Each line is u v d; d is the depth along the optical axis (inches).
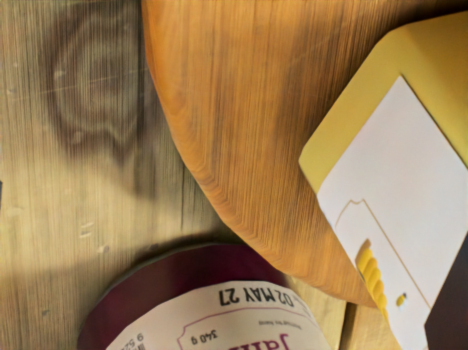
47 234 14.17
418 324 10.31
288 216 12.72
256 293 14.50
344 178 11.28
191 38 10.69
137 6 12.46
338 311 17.17
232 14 10.68
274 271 15.11
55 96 12.86
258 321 14.15
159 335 14.11
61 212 14.01
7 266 14.29
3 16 11.98
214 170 11.88
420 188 10.52
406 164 10.69
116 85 13.05
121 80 13.03
